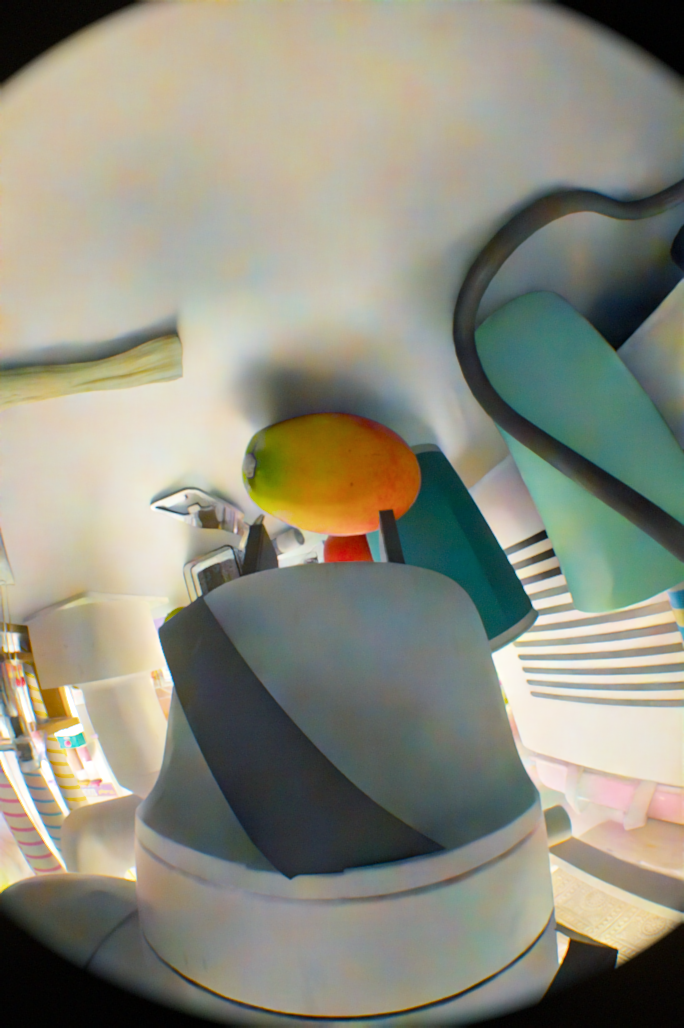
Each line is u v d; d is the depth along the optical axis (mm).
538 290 92
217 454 124
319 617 53
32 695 211
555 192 50
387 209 54
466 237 66
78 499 105
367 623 52
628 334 140
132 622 247
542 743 213
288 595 57
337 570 62
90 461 91
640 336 95
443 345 111
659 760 94
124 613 243
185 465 121
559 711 193
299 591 58
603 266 81
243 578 66
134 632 243
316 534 299
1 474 69
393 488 114
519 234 60
